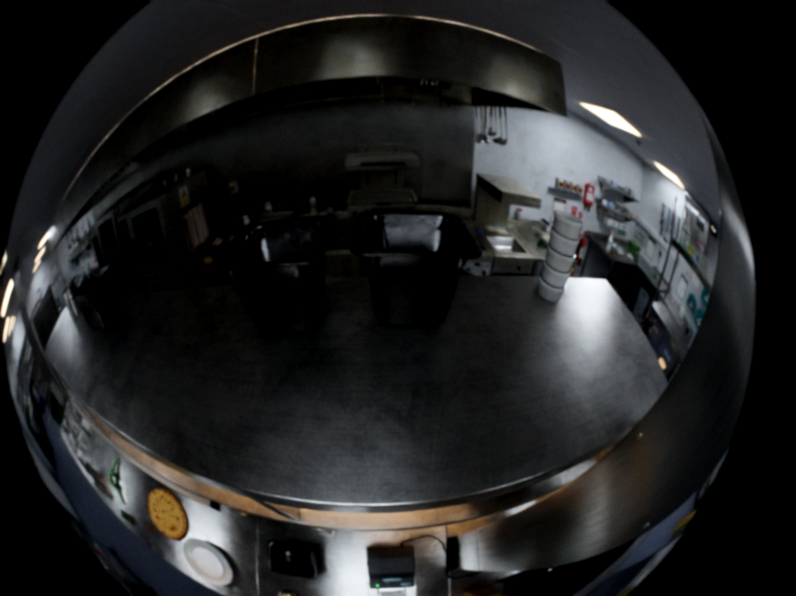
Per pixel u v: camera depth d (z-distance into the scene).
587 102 1.129
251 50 0.667
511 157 2.432
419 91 1.952
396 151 2.336
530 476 0.249
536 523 0.263
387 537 0.719
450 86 1.842
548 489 0.461
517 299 0.523
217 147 2.237
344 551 0.663
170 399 0.332
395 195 2.535
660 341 1.848
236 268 0.340
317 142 2.374
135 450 0.472
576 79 0.747
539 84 0.780
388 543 0.696
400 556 0.563
